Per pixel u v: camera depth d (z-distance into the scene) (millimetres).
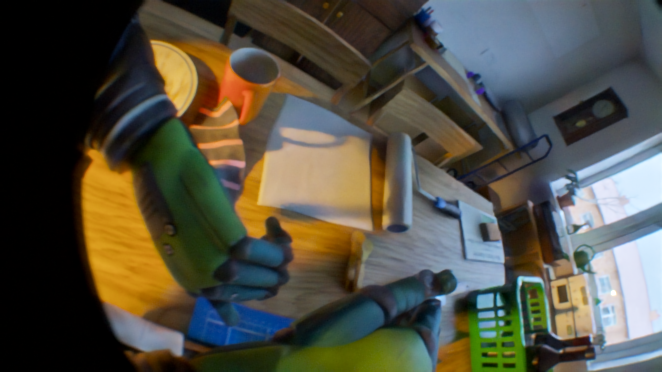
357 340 78
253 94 264
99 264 118
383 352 76
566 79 1797
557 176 1833
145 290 156
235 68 282
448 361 445
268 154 341
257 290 140
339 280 354
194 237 94
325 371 61
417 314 119
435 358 108
